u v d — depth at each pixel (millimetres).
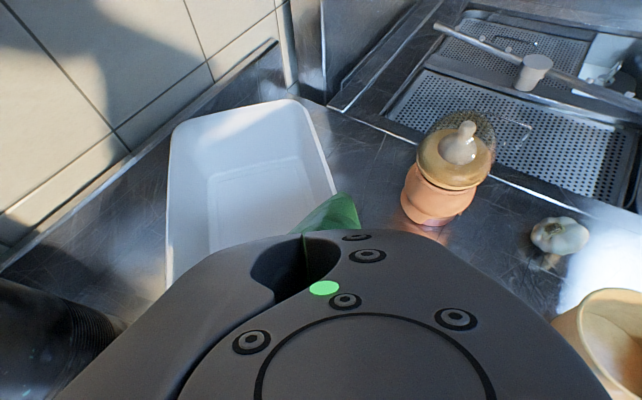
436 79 705
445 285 51
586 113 603
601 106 602
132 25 313
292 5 440
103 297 376
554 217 389
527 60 611
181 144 391
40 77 272
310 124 374
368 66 584
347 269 62
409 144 472
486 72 683
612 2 712
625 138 574
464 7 810
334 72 525
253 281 62
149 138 378
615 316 308
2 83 255
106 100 325
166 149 393
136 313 362
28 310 204
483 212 400
